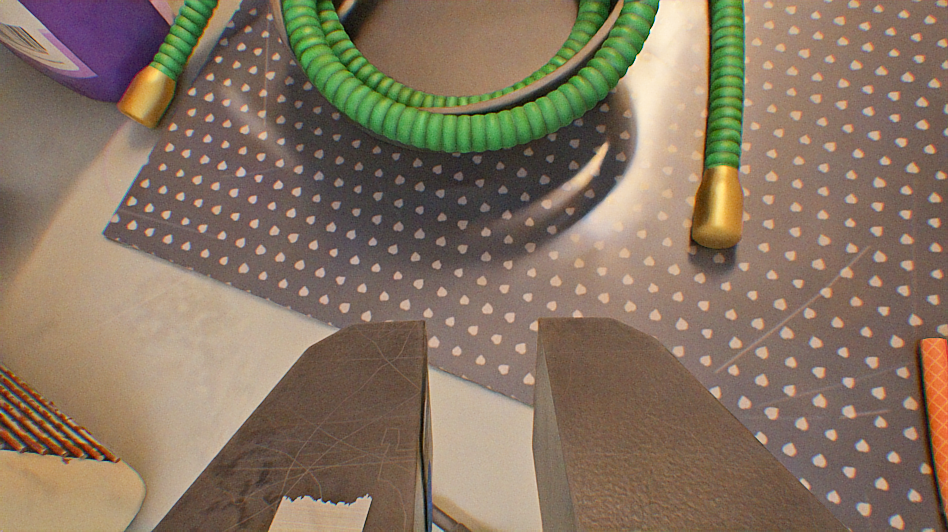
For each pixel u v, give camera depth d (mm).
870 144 336
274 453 72
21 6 335
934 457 281
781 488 67
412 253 351
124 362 357
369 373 82
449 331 335
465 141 293
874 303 310
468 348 330
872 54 351
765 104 351
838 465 291
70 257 383
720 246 323
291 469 70
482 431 319
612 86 298
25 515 245
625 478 68
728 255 327
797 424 298
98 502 280
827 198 330
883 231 321
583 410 76
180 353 354
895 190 326
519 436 316
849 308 311
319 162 377
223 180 382
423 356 85
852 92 346
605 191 347
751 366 309
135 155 400
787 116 347
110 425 346
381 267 351
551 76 305
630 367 83
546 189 352
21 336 371
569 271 336
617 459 70
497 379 323
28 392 318
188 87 411
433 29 386
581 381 81
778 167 338
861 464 289
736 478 68
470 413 323
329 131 383
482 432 319
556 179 353
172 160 392
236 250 366
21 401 293
